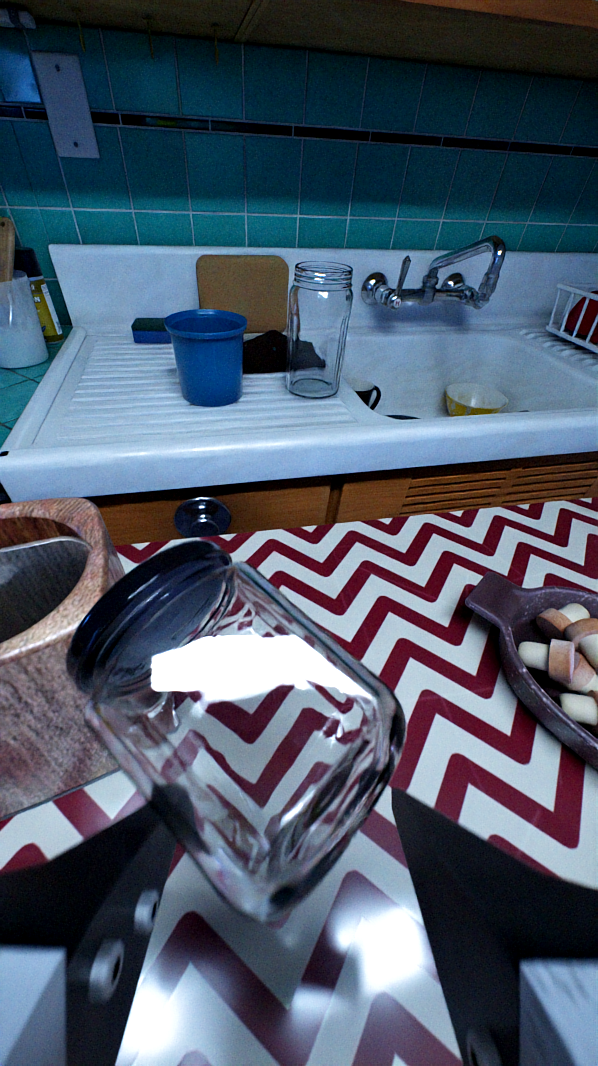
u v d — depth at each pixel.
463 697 0.298
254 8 0.471
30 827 0.231
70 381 0.632
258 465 0.512
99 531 0.192
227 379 0.555
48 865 0.070
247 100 0.649
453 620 0.350
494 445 0.572
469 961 0.062
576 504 0.484
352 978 0.192
